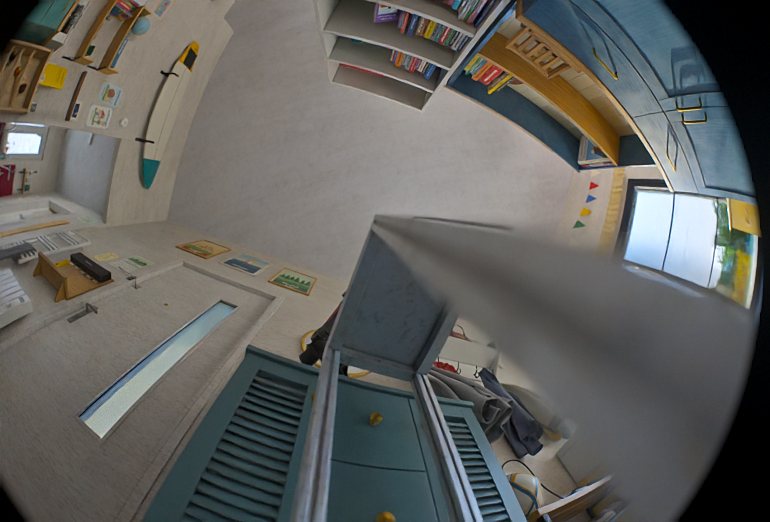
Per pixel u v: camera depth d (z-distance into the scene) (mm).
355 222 2932
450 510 270
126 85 1271
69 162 1876
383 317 659
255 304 1783
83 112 951
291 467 368
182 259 1913
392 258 620
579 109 753
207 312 1450
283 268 2693
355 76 1383
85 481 221
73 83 665
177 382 825
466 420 644
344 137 2686
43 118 544
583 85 654
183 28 1442
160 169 2409
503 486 387
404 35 833
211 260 2189
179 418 642
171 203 2865
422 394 571
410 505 335
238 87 2491
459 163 2731
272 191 2846
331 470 388
